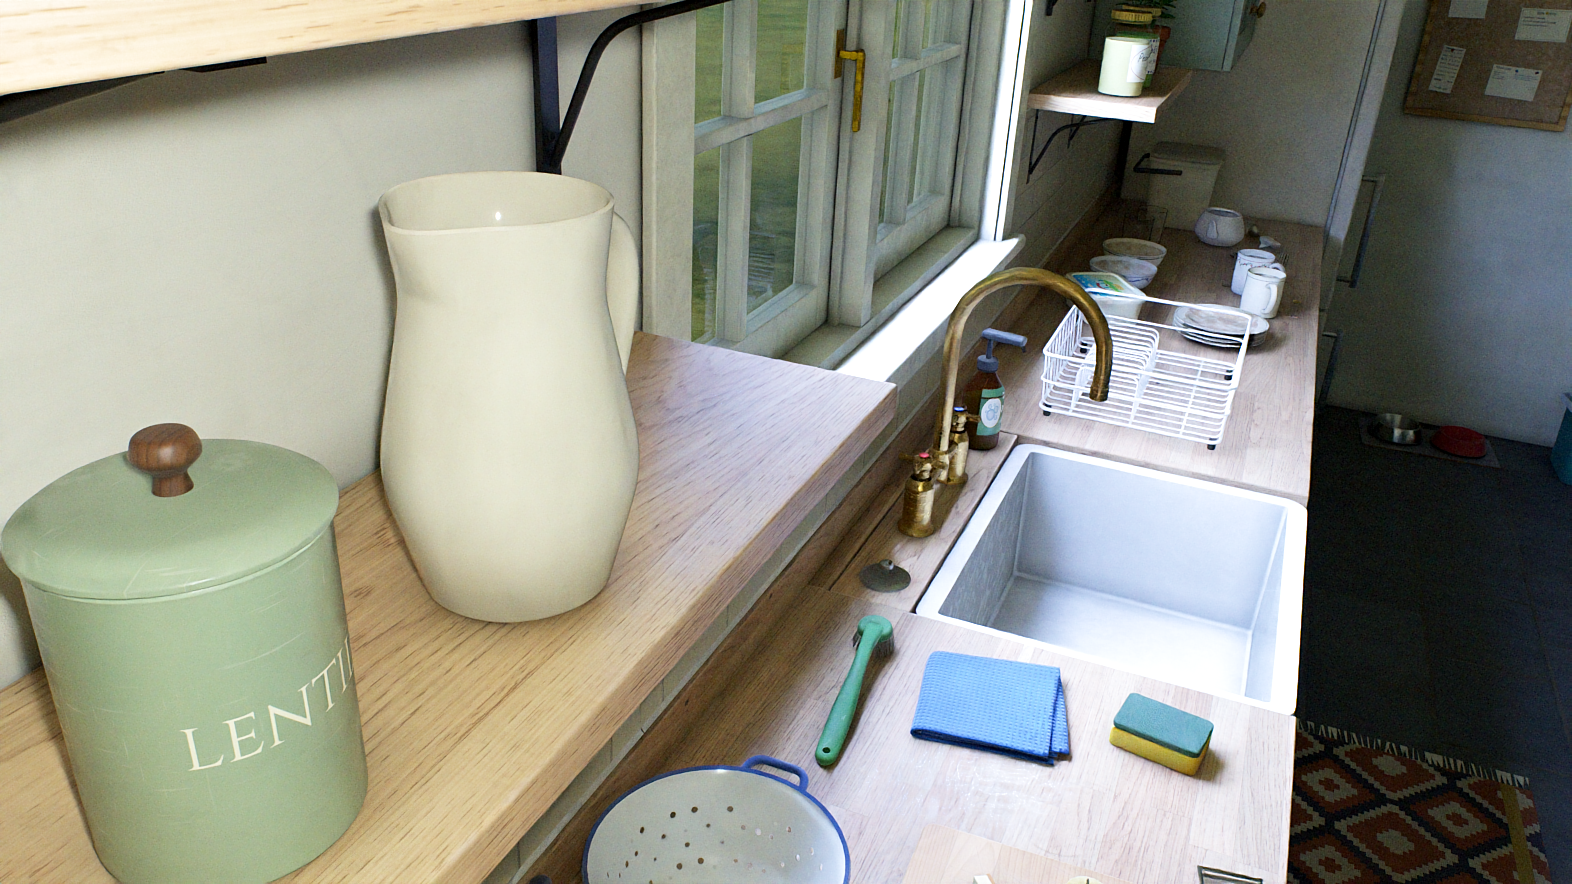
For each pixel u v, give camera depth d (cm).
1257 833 116.5
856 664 133.0
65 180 49.7
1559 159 397.8
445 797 47.0
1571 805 256.7
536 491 53.2
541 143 79.8
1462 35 394.1
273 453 42.7
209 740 38.9
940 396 168.5
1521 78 391.9
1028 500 200.4
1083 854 112.8
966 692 132.9
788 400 84.5
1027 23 205.7
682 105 95.5
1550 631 320.0
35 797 45.7
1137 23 215.5
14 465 50.3
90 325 52.3
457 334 51.1
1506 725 281.5
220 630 37.6
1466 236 418.0
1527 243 411.2
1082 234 315.5
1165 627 193.5
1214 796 121.1
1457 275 424.0
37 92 33.9
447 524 53.6
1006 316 240.8
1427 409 445.5
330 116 62.9
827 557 159.6
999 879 106.5
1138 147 354.0
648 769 117.7
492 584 55.6
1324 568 344.9
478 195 57.5
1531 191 404.7
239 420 61.6
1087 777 122.8
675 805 105.0
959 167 215.8
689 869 105.2
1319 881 232.7
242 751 39.7
